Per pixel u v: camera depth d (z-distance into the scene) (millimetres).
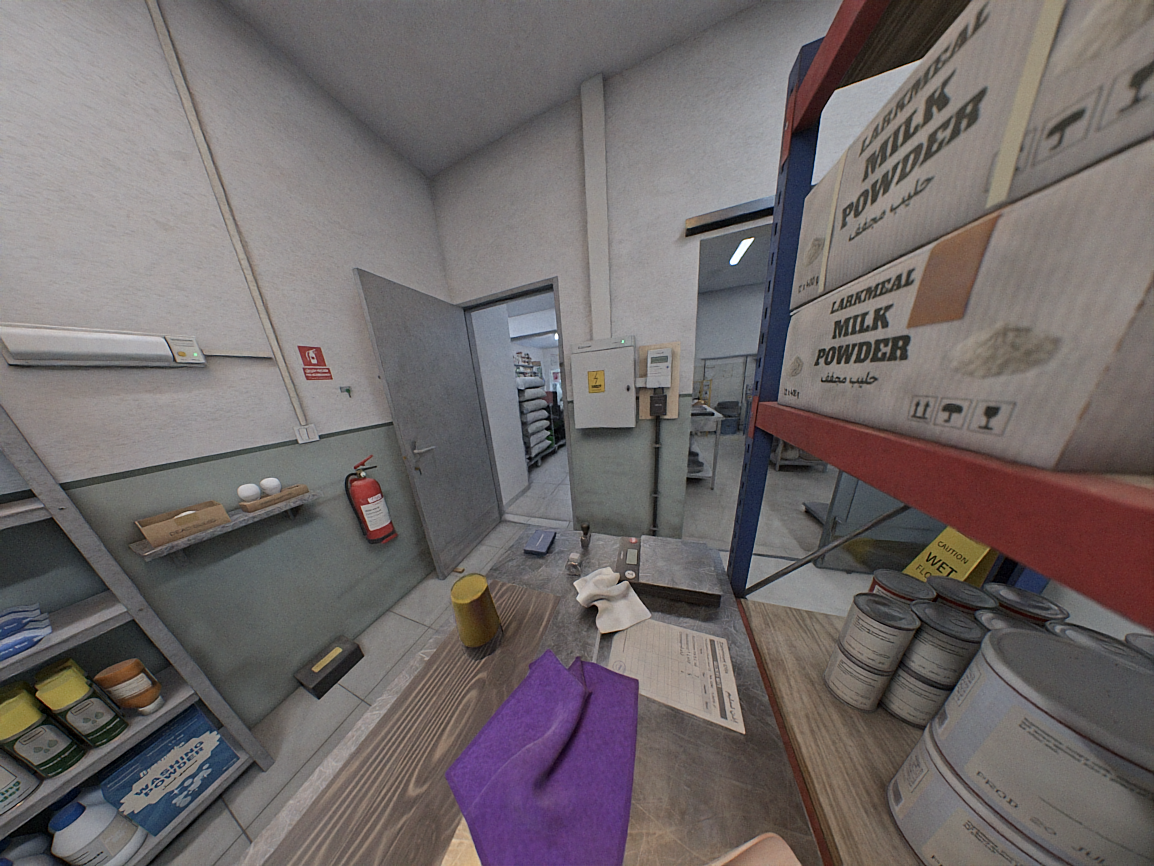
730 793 288
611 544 780
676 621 512
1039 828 210
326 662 1213
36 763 550
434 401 1747
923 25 294
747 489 599
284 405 1129
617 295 1601
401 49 1083
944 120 187
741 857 235
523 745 347
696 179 1289
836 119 1056
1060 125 130
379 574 1567
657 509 1963
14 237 601
